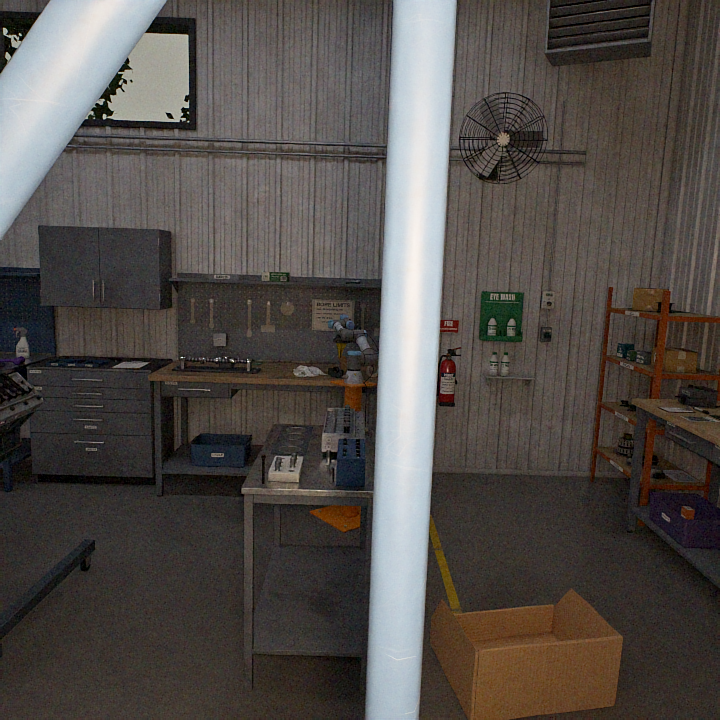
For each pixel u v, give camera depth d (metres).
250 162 4.720
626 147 4.713
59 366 4.409
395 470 0.217
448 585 3.259
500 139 4.255
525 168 4.730
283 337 4.879
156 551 3.536
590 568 3.503
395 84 0.201
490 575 3.384
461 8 4.555
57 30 0.190
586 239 4.816
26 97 0.194
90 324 4.906
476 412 5.029
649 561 3.614
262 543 3.683
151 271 4.527
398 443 0.215
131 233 4.484
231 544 3.656
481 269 4.855
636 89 4.647
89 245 4.496
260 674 2.501
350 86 4.619
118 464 4.497
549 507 4.405
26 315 4.843
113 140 4.690
